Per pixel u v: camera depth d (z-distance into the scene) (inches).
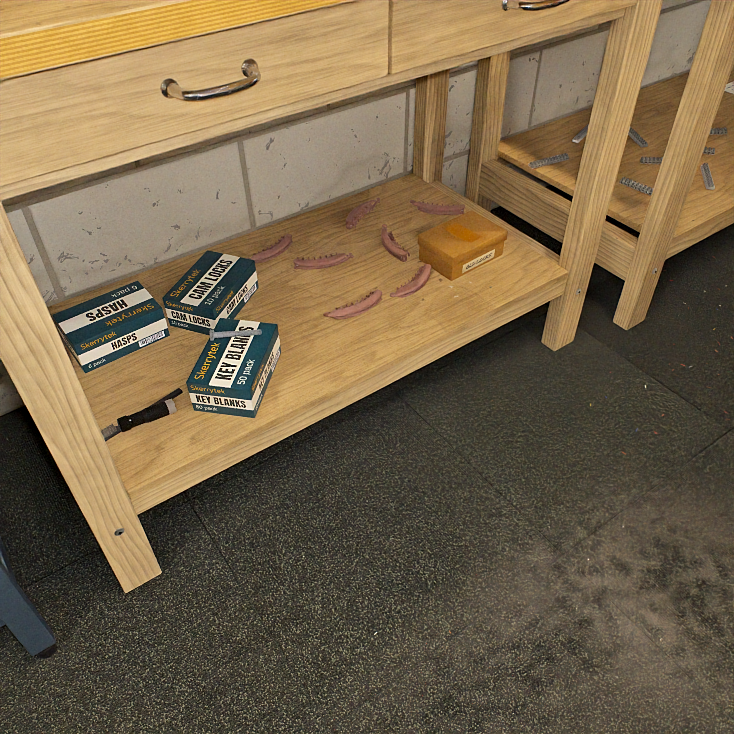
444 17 34.49
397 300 54.45
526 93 73.40
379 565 47.30
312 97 33.55
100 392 47.41
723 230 77.38
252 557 47.90
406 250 58.44
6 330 30.25
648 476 52.50
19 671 42.34
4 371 55.87
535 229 78.09
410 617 44.52
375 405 58.37
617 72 45.61
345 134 62.47
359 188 67.23
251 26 28.94
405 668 42.14
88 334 47.71
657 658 42.36
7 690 41.51
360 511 50.56
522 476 52.68
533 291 55.45
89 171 29.20
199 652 43.04
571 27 41.34
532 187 68.66
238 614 44.84
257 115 32.35
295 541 48.78
